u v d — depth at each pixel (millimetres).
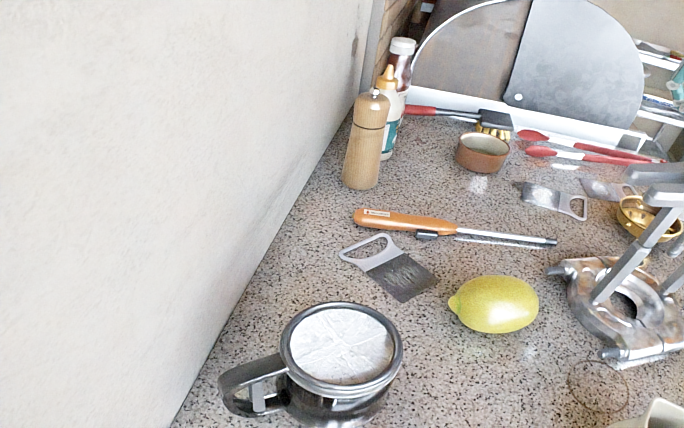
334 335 359
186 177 292
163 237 281
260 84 377
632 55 793
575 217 676
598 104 886
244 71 335
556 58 837
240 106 349
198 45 254
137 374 284
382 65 1024
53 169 168
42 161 160
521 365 450
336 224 608
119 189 219
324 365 335
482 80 921
